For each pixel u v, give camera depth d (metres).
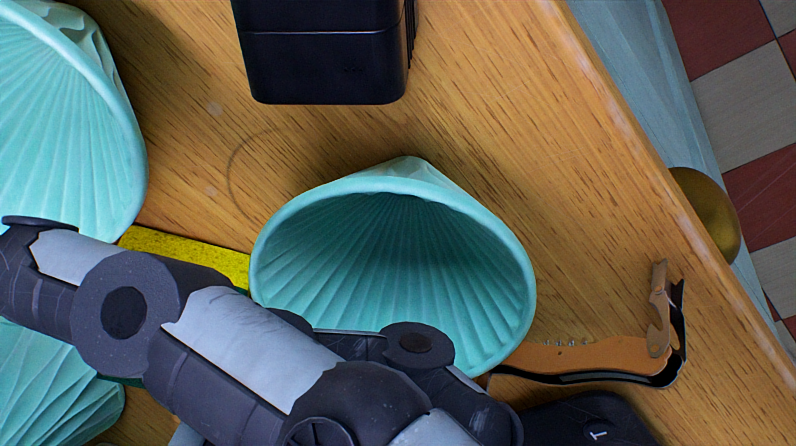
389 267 0.368
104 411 0.502
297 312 0.341
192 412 0.173
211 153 0.379
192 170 0.387
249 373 0.169
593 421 0.457
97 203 0.314
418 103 0.350
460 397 0.220
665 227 0.382
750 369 0.441
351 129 0.362
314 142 0.369
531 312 0.311
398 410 0.161
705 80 1.288
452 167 0.371
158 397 0.179
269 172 0.383
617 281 0.408
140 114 0.369
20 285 0.192
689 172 0.496
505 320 0.325
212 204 0.401
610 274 0.405
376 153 0.370
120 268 0.183
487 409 0.217
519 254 0.292
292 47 0.259
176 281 0.179
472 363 0.340
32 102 0.338
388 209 0.375
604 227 0.386
